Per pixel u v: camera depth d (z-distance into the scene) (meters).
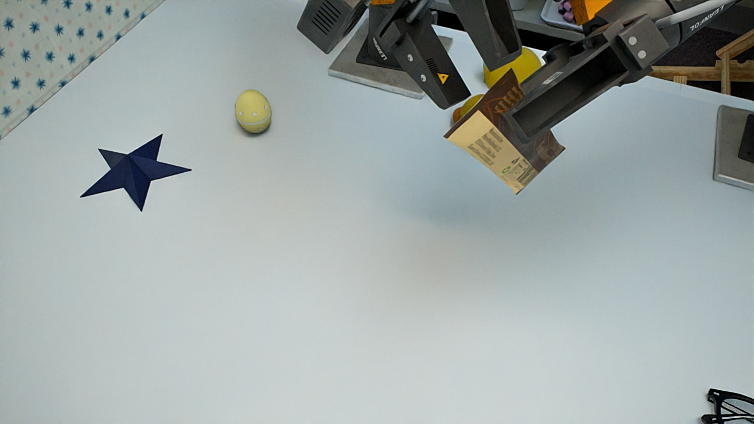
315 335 0.578
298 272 0.624
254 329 0.581
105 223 0.664
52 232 0.655
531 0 2.114
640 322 0.590
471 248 0.646
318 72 0.839
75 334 0.576
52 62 0.786
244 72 0.838
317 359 0.562
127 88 0.813
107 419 0.524
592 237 0.657
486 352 0.568
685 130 0.769
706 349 0.572
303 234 0.656
